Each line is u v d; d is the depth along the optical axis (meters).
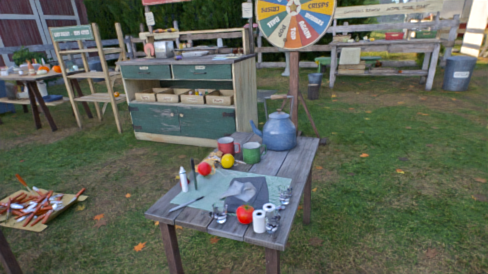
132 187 2.222
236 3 8.361
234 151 1.380
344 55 4.812
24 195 2.120
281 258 1.458
